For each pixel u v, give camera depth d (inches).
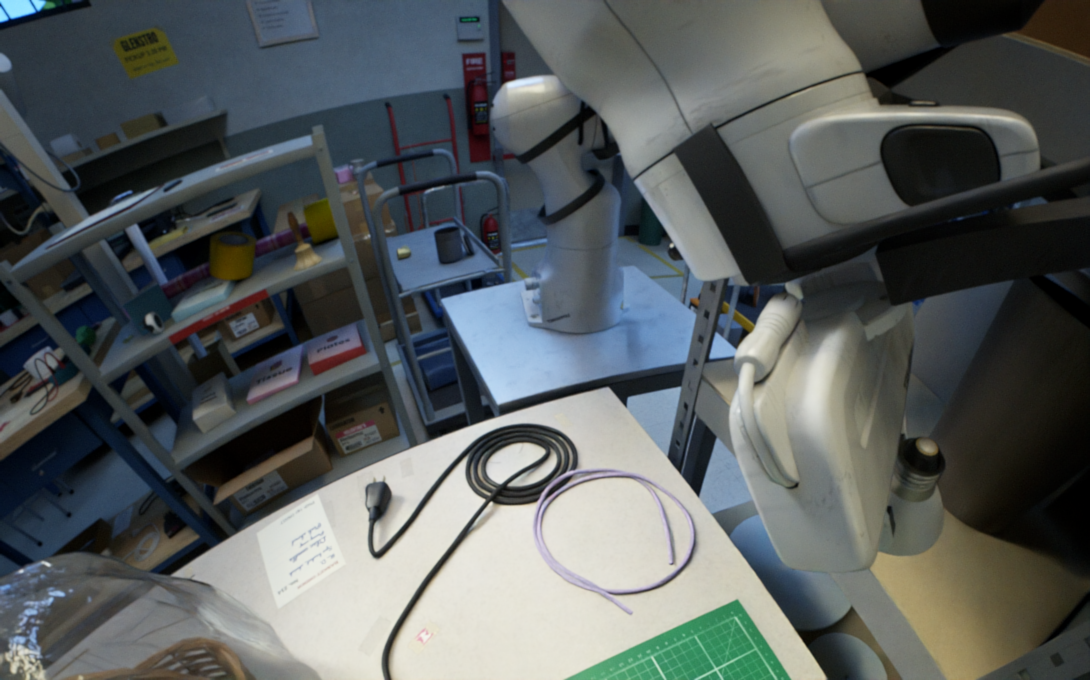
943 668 16.96
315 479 51.55
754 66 2.11
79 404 19.74
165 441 56.33
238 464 48.47
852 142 2.60
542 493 18.89
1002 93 4.14
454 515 18.15
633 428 21.53
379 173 56.29
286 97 30.96
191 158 29.64
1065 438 13.39
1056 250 2.98
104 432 23.86
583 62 2.26
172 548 41.82
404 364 59.08
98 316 31.82
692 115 2.65
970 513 19.61
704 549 19.36
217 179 14.48
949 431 17.78
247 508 46.96
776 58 2.03
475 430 20.11
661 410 72.47
